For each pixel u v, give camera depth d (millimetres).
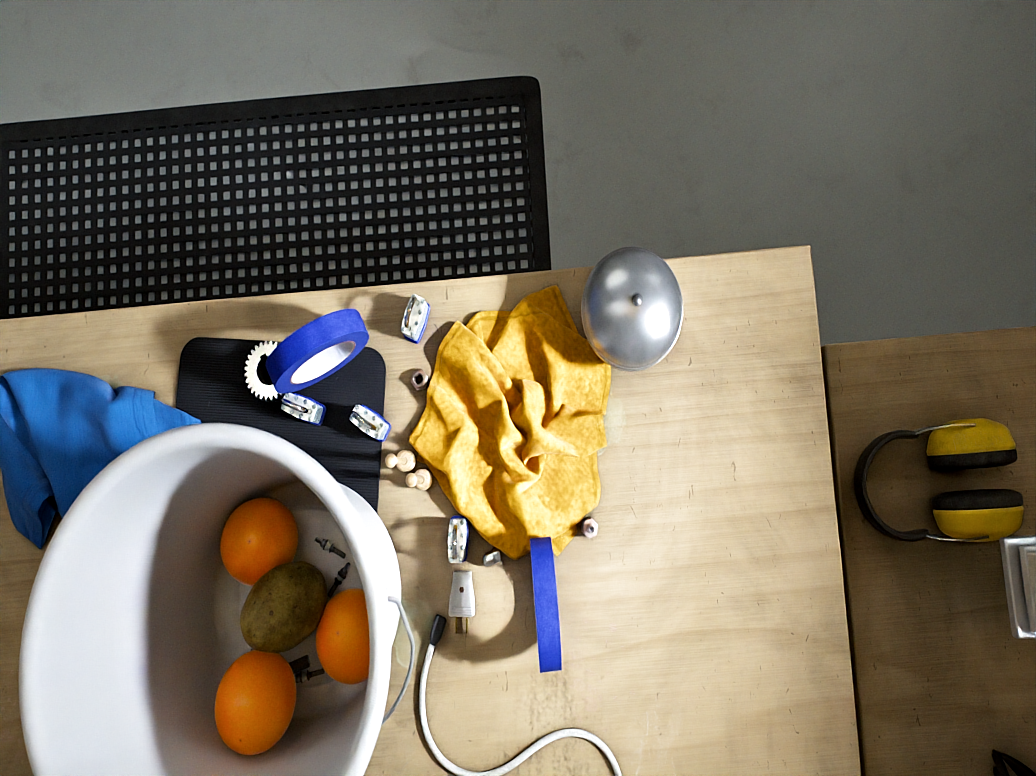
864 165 1771
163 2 1852
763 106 1790
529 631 811
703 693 801
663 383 833
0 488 840
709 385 831
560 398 822
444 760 794
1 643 824
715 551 814
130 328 853
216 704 686
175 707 687
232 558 736
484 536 807
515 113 1794
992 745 884
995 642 894
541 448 793
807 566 810
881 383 926
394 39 1829
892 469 916
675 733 798
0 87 1841
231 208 1789
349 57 1827
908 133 1775
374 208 1781
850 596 904
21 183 1812
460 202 1784
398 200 1781
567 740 800
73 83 1838
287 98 1818
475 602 815
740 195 1771
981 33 1794
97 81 1837
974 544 905
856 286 1744
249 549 733
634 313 735
